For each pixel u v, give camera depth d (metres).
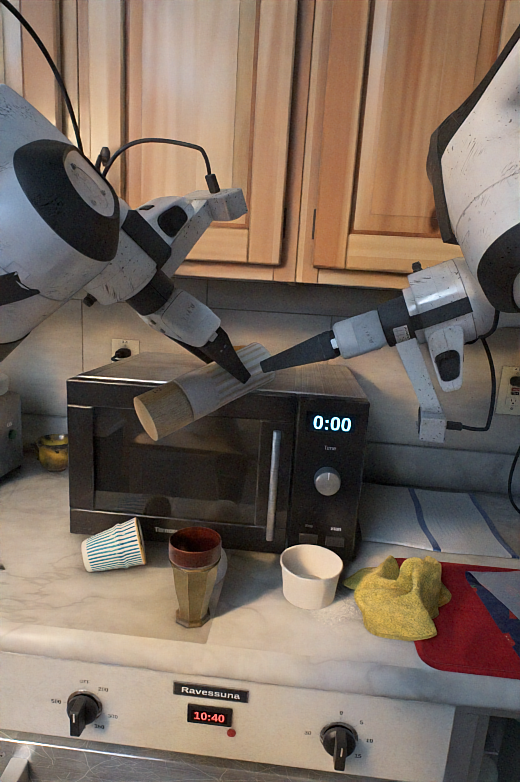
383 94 0.720
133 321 1.145
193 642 0.598
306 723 0.608
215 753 0.629
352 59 0.713
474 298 0.448
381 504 1.031
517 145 0.375
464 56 0.701
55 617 0.628
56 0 0.737
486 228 0.372
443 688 0.562
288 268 0.802
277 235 0.772
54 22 0.738
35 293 0.325
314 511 0.767
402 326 0.491
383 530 0.913
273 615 0.658
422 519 0.973
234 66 0.729
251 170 0.766
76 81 0.770
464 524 0.960
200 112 0.746
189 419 0.538
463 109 0.404
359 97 0.722
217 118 0.746
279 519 0.775
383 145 0.734
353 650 0.602
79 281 0.339
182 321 0.466
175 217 0.449
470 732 0.620
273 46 0.718
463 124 0.404
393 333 0.496
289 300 1.105
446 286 0.457
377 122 0.731
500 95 0.375
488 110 0.386
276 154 0.748
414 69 0.710
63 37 0.759
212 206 0.483
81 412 0.766
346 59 0.713
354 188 0.759
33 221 0.295
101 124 0.760
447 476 1.144
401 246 0.760
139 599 0.674
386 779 0.625
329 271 0.797
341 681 0.570
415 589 0.624
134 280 0.432
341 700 0.597
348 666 0.577
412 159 0.734
